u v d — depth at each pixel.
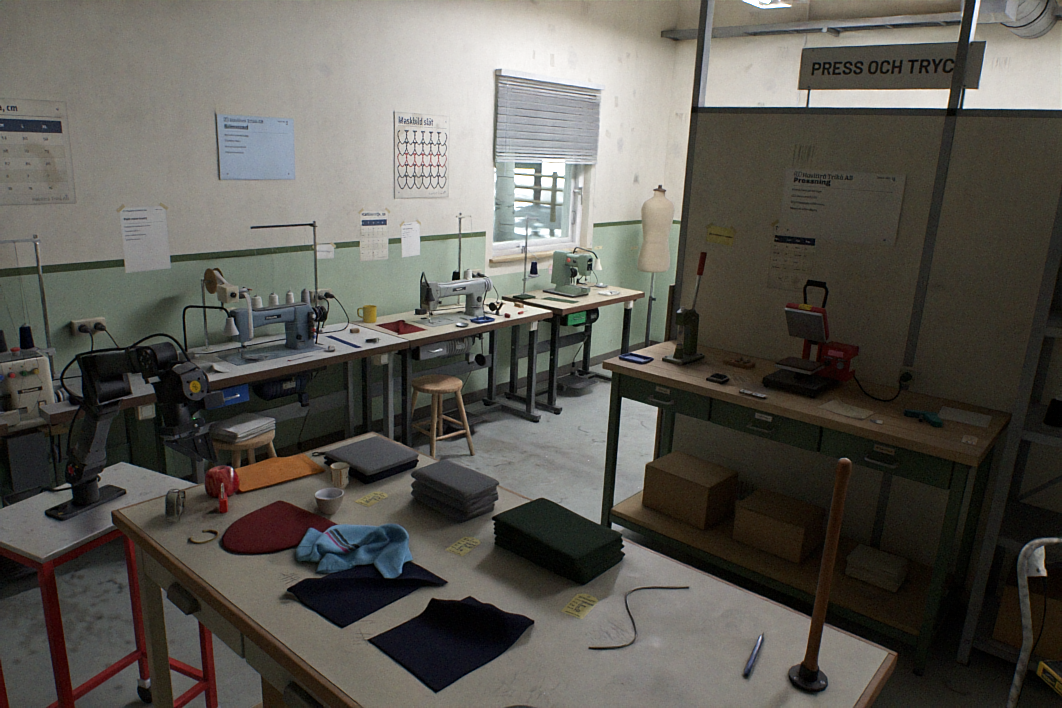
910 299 3.069
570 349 6.211
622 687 1.312
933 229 2.967
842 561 3.154
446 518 1.882
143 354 1.640
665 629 1.479
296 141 3.966
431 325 4.389
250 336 3.498
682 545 3.303
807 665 1.332
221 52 3.571
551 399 5.273
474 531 1.825
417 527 1.831
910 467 2.612
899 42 5.345
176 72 3.435
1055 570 2.795
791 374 3.136
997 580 3.021
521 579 1.630
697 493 3.361
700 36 3.458
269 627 1.429
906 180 3.002
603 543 1.652
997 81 5.001
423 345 4.390
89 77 3.170
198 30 3.470
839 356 3.055
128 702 2.418
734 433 3.698
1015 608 2.684
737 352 3.614
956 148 2.867
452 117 4.746
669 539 3.343
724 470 3.503
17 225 3.082
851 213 3.155
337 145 4.159
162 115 3.428
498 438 4.786
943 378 3.038
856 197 3.131
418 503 1.954
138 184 3.411
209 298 3.779
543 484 4.160
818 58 3.150
